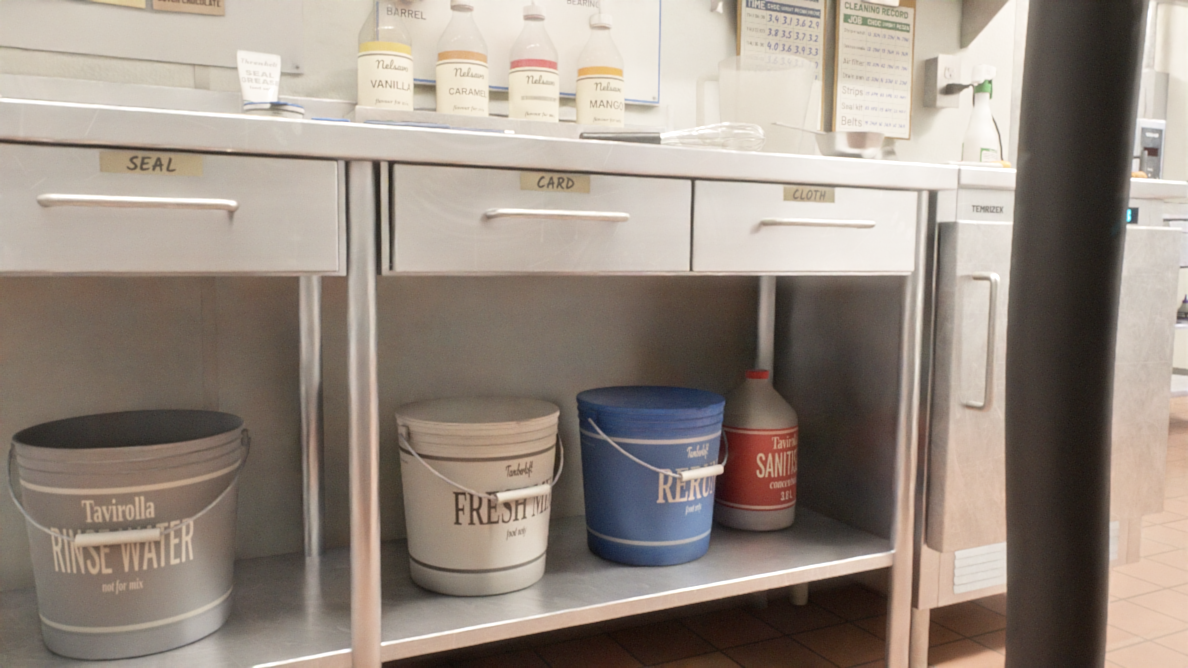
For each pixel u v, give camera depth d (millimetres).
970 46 2148
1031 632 105
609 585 1389
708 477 1496
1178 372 5445
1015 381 99
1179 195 1744
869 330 1683
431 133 1093
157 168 979
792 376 1888
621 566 1473
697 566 1477
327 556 1506
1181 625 1867
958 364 1525
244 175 1018
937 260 1540
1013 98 2224
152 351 1432
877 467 1675
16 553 1374
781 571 1459
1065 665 104
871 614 1907
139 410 1326
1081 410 96
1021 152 94
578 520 1723
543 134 1545
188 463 1128
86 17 1350
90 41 1355
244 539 1519
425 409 1407
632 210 1239
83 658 1117
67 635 1117
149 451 1094
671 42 1793
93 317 1392
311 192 1052
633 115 1770
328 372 1556
